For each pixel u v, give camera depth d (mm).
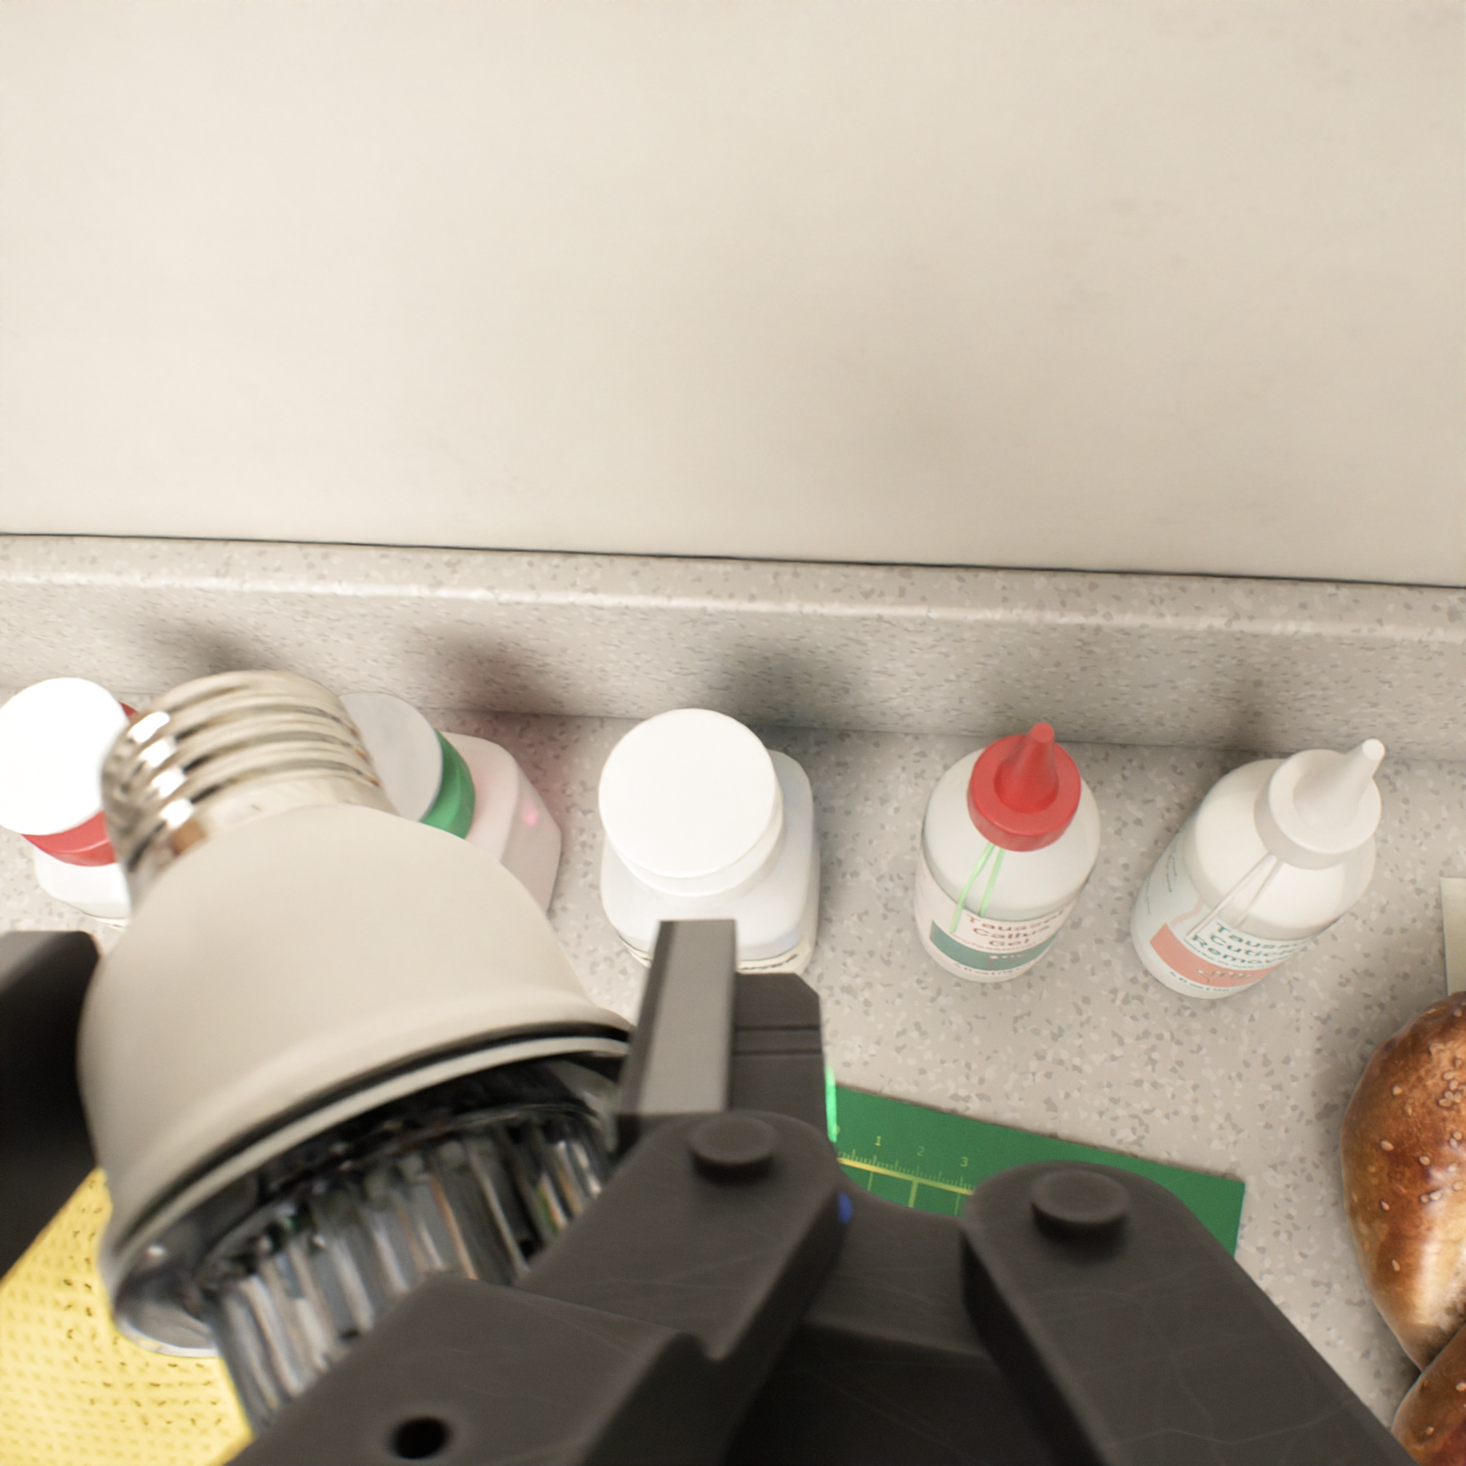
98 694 367
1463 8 193
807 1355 73
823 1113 94
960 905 346
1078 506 345
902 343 291
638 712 458
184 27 225
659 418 326
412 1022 102
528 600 386
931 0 210
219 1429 383
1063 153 237
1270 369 287
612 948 438
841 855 442
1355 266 254
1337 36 204
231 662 450
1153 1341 62
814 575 378
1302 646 367
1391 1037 374
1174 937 377
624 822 340
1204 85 219
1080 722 430
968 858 334
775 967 399
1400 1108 353
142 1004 107
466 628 407
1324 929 354
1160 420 308
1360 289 260
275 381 326
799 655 403
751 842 335
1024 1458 69
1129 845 434
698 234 266
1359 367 283
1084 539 360
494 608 392
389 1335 57
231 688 132
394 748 355
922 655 395
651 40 223
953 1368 70
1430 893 419
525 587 386
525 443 342
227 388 331
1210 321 275
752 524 369
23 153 256
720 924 117
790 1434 75
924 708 431
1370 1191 356
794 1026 107
